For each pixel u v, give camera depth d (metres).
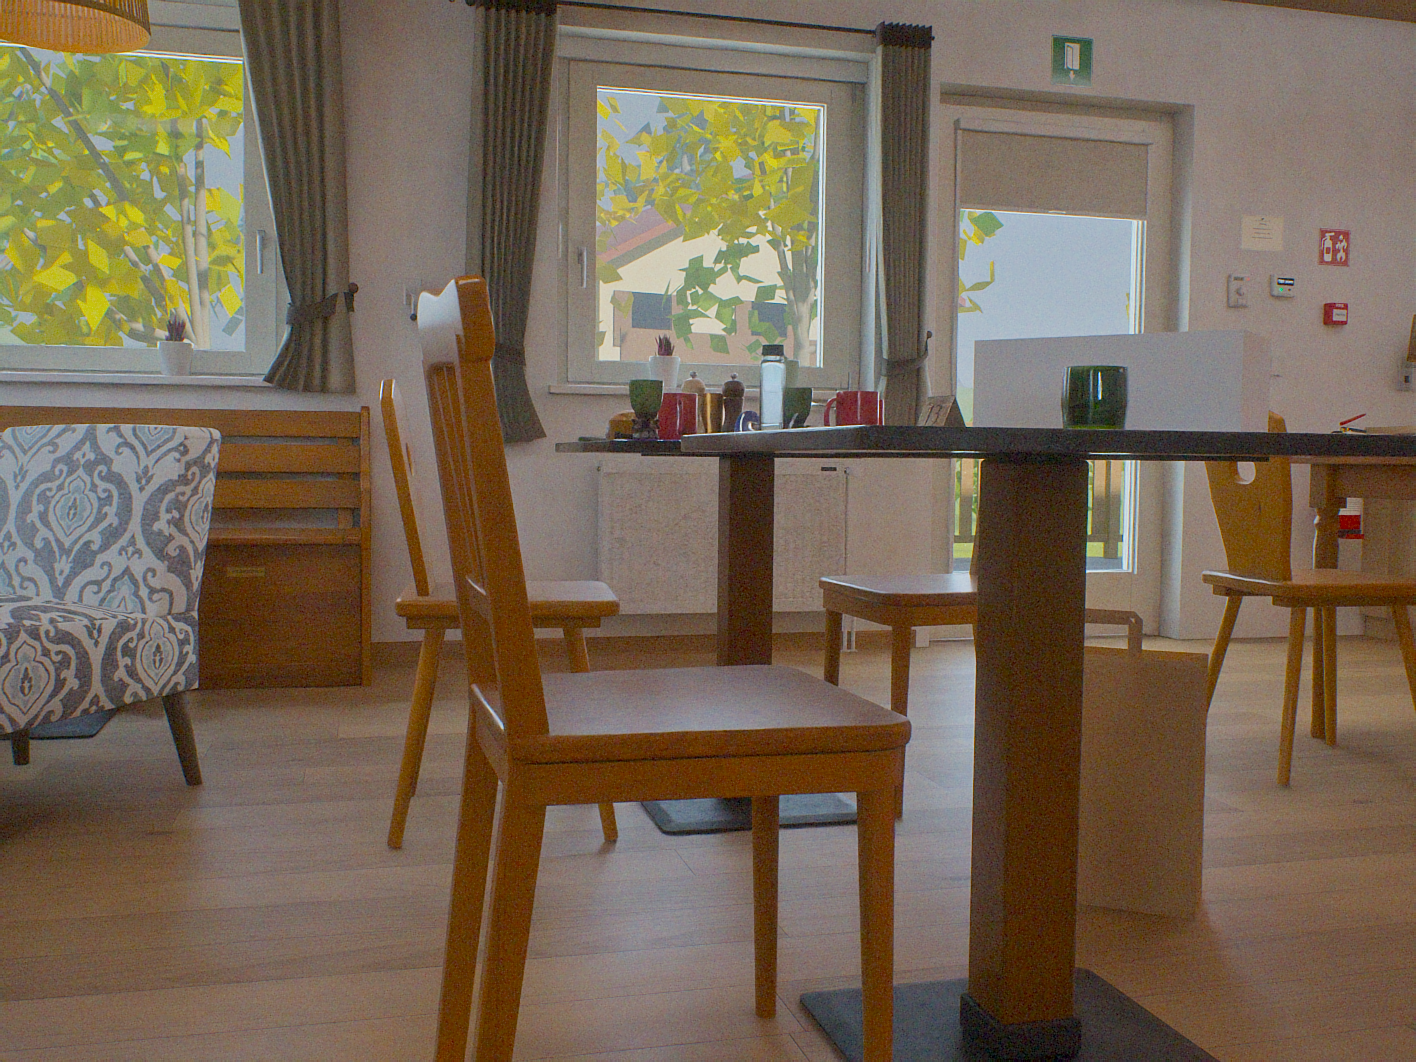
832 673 3.005
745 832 2.567
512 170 4.566
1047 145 5.266
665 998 1.773
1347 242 5.513
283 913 2.084
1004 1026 1.556
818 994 1.757
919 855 2.429
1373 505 5.552
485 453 1.218
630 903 2.151
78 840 2.461
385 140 4.538
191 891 2.183
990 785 1.588
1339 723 3.704
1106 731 2.144
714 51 4.914
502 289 4.580
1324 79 5.444
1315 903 2.181
